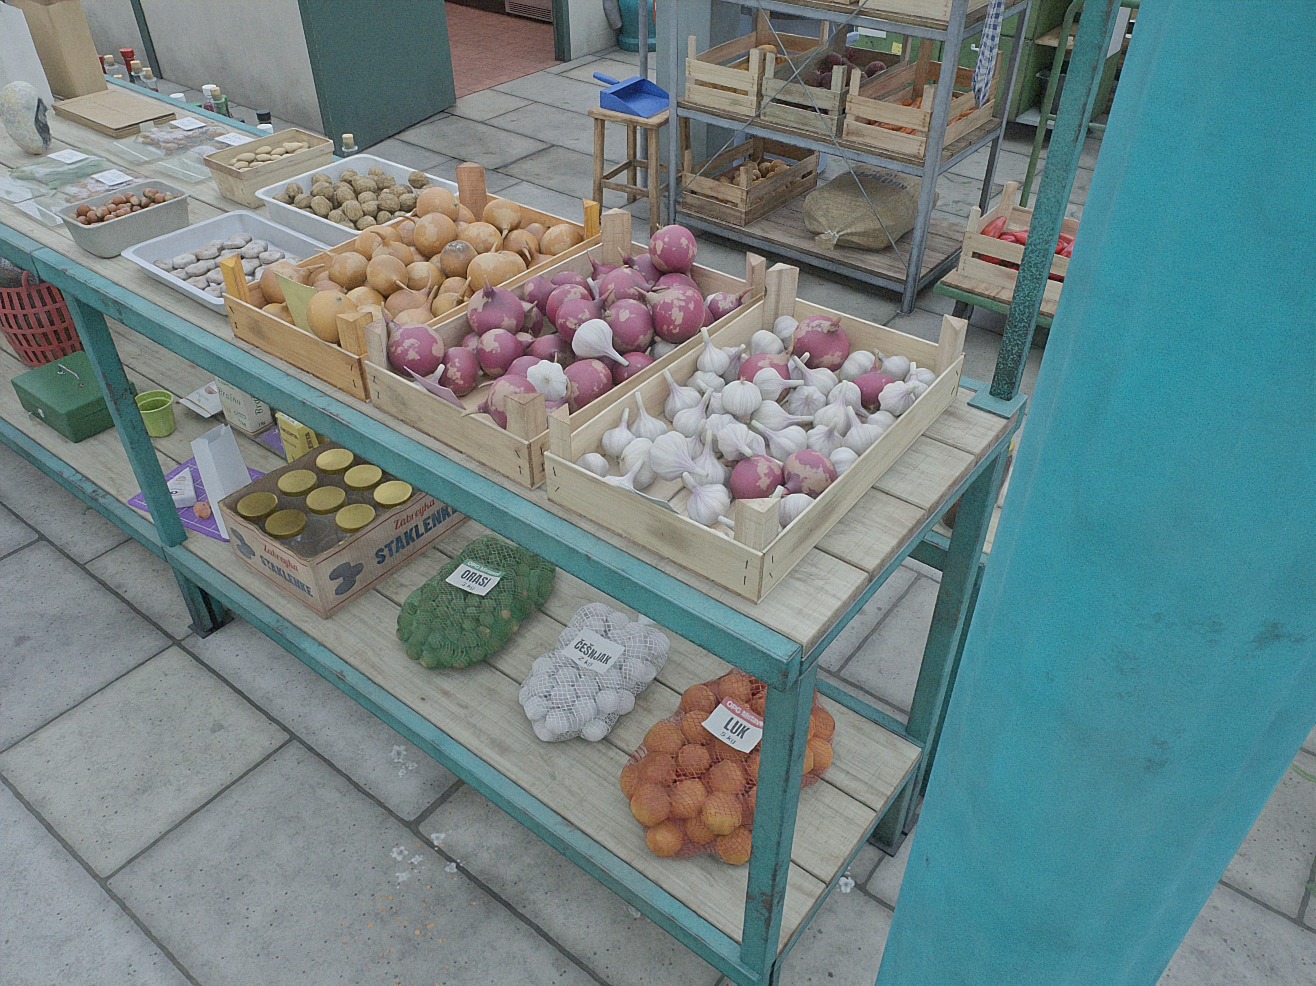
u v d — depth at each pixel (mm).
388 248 1526
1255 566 521
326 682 2201
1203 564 538
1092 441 552
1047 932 761
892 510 1195
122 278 1654
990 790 725
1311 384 461
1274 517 502
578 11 5770
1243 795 653
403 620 1919
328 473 2137
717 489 1152
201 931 1763
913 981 936
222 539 2169
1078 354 546
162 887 1828
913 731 1761
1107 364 533
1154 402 510
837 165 4599
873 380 1317
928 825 861
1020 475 639
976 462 1293
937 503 1219
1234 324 464
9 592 2418
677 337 1361
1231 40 422
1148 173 478
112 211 1709
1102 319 525
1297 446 479
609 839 1610
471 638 1849
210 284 1636
